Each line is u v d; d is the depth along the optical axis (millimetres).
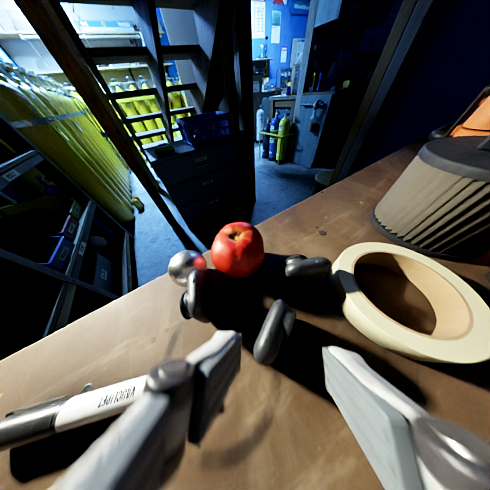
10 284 575
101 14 2363
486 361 101
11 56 2150
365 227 197
